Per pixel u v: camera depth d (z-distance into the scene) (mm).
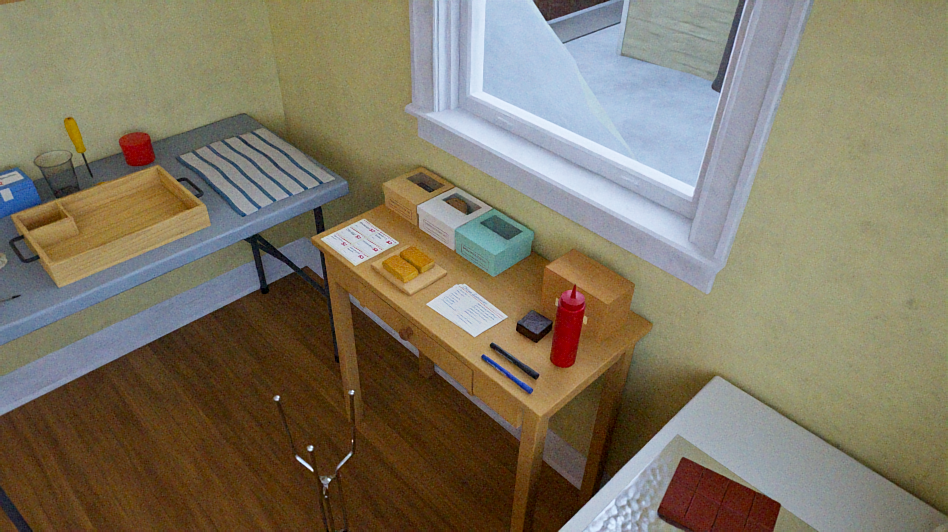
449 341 1462
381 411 2248
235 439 2143
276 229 2666
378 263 1649
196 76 2145
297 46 2168
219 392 2292
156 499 1970
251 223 1810
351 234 1756
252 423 2194
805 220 1168
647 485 1206
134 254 1672
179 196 1848
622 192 1491
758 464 1248
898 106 988
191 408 2235
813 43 1036
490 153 1632
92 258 1599
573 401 1900
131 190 1873
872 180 1059
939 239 1025
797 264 1215
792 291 1246
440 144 1812
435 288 1600
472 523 1940
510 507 1983
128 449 2102
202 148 2102
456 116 1761
